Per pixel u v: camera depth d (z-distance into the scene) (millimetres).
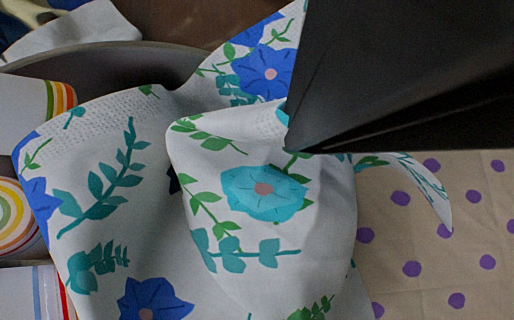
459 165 309
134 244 166
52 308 127
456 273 275
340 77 60
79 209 138
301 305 158
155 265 169
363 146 104
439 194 172
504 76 72
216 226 167
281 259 160
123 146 162
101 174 150
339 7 55
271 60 204
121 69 229
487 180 309
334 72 62
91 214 139
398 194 289
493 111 80
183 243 179
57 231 134
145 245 173
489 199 302
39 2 250
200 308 161
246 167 176
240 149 182
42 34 237
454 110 79
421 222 284
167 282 165
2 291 125
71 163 148
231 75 213
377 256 269
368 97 50
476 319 265
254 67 207
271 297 154
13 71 192
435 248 279
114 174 153
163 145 177
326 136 79
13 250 160
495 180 310
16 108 156
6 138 159
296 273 161
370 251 270
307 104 83
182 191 181
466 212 295
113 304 137
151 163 169
